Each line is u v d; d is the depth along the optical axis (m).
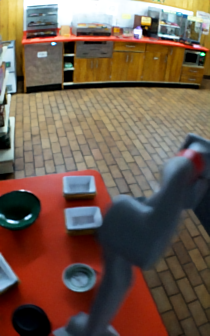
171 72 4.211
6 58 3.283
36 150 2.609
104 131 2.989
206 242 1.835
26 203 0.872
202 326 1.283
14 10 3.328
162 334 0.557
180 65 4.152
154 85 4.401
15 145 2.657
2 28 3.481
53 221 0.848
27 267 0.699
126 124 3.162
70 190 0.938
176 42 4.001
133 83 4.265
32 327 0.488
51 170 2.379
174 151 2.781
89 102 3.601
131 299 0.646
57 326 0.563
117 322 0.587
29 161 2.460
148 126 3.172
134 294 0.659
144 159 2.618
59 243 0.781
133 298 0.648
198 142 0.401
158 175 2.435
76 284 0.664
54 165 2.439
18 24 3.534
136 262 0.249
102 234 0.263
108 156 2.612
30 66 3.491
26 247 0.755
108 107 3.510
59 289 0.655
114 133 2.970
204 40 4.644
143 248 0.240
